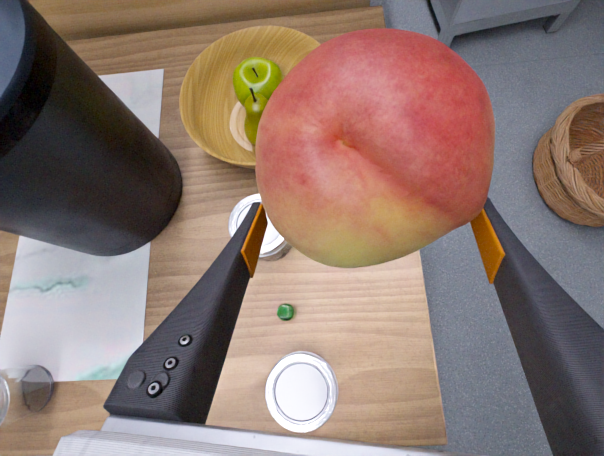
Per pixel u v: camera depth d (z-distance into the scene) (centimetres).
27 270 48.3
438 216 9.6
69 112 28.5
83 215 35.2
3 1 25.2
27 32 24.9
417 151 8.3
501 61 135.7
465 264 115.1
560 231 115.4
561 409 7.0
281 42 48.7
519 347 8.9
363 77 8.7
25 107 24.8
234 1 55.7
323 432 39.5
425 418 39.0
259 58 45.7
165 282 46.2
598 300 108.4
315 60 9.5
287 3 56.5
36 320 46.2
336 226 9.7
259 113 41.4
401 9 147.1
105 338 44.7
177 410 7.5
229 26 57.7
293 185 9.6
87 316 45.7
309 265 45.1
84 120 30.2
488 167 9.4
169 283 46.1
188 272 46.3
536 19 139.7
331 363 41.5
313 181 9.3
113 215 38.3
